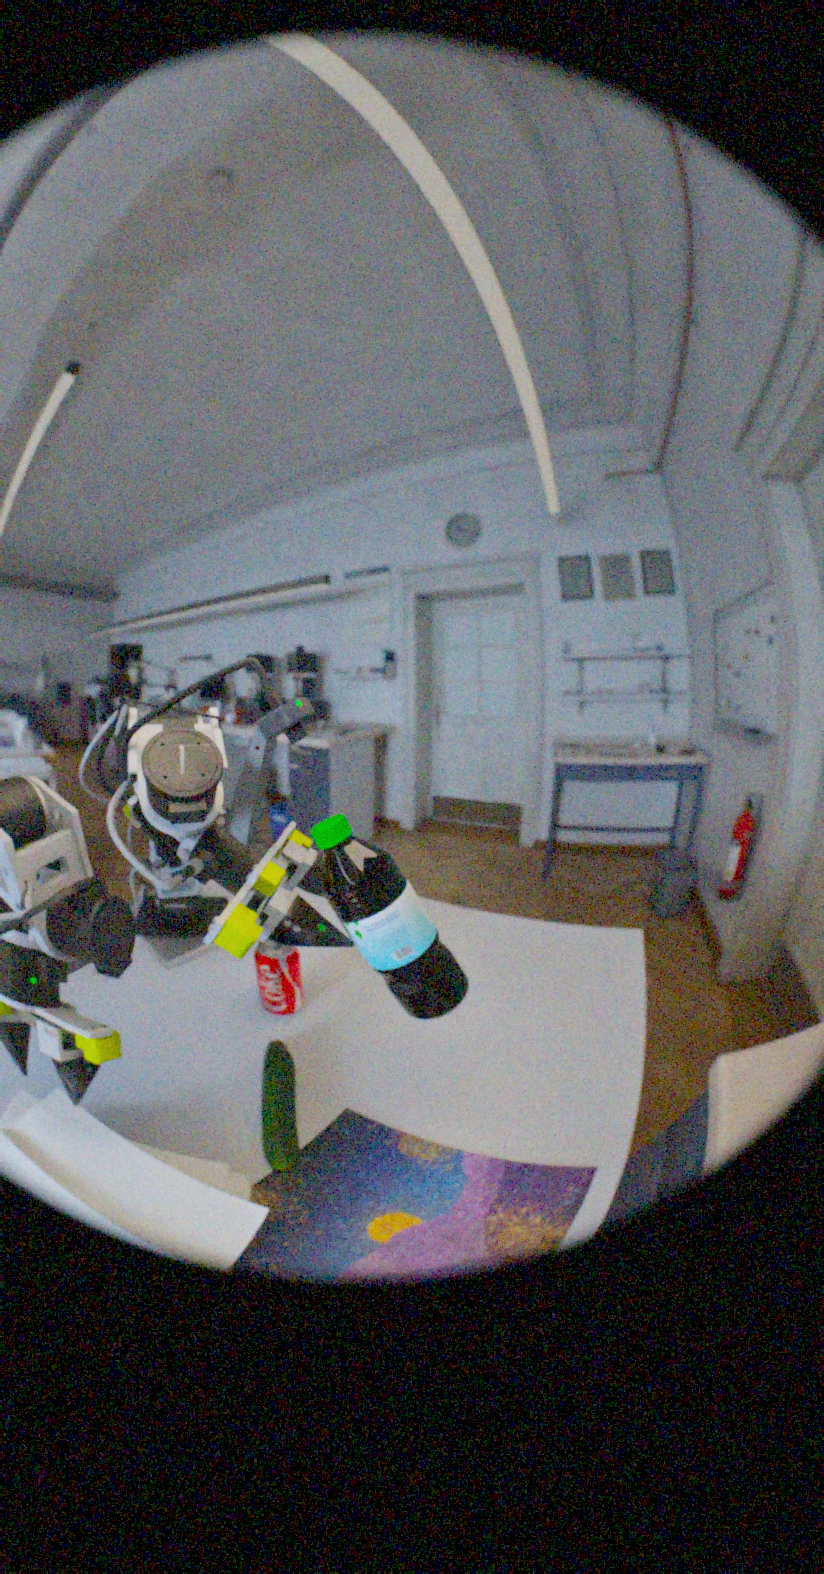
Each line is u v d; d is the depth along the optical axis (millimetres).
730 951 709
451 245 1036
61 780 3728
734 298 406
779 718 830
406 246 1072
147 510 3920
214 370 1924
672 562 2117
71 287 934
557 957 441
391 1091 233
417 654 3261
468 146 442
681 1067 378
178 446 2753
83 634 6348
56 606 5834
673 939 1099
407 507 3346
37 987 133
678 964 916
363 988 428
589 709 2448
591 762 1974
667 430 1633
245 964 468
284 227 943
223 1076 236
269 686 277
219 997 381
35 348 1237
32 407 1748
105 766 4682
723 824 1238
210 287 1252
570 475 2546
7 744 1769
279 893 239
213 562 4902
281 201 787
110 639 6863
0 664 4701
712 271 414
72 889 168
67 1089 85
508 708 3137
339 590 3712
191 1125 149
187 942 484
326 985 434
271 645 4180
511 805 3032
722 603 1430
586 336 1434
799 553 700
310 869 289
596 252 839
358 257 1154
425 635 3428
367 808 2900
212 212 781
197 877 243
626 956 389
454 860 2505
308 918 228
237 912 202
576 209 624
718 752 1466
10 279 653
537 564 2705
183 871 219
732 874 891
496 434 2659
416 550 3281
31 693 5360
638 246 680
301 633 3948
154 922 510
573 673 2530
